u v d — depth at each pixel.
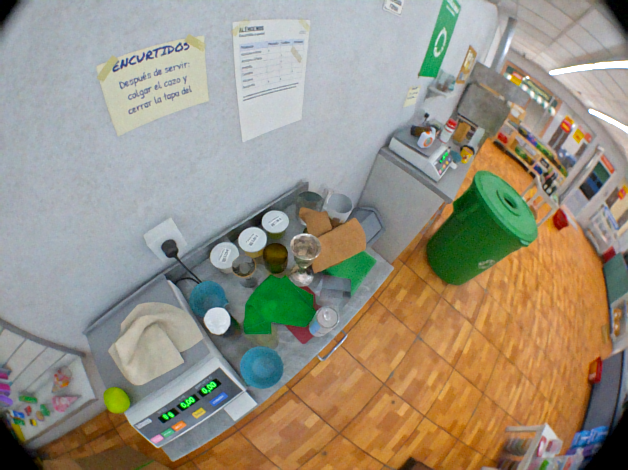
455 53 1.141
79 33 0.100
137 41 0.189
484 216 1.130
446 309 1.513
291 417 0.977
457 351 1.287
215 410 0.370
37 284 0.210
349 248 0.707
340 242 0.699
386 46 0.623
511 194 1.230
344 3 0.384
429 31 0.718
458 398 1.043
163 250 0.436
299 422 0.960
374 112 0.907
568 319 1.377
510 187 1.293
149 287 0.475
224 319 0.423
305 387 1.110
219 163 0.506
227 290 0.624
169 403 0.327
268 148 0.602
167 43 0.230
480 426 0.849
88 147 0.232
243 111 0.454
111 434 0.549
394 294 1.570
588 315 1.358
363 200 1.603
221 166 0.518
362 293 0.672
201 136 0.418
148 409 0.297
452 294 1.602
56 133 0.164
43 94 0.107
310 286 0.669
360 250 0.722
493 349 1.274
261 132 0.540
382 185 1.393
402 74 0.843
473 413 0.940
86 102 0.185
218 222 0.645
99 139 0.243
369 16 0.465
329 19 0.404
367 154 1.172
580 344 1.091
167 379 0.348
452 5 0.650
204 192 0.528
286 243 0.756
